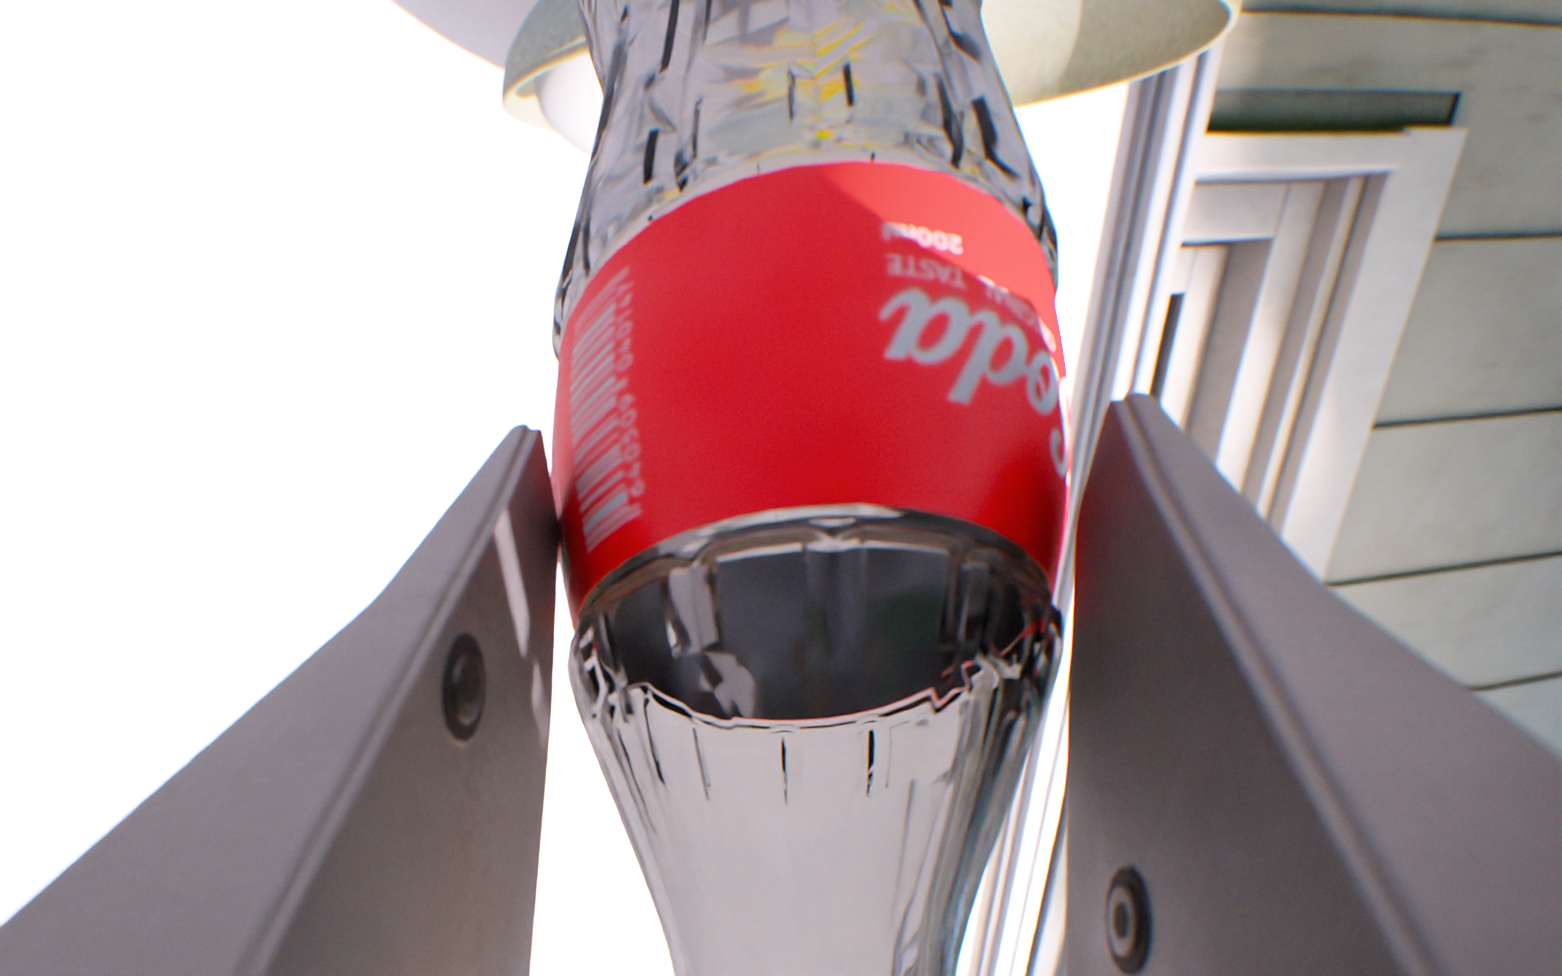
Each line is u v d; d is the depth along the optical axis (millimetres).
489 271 562
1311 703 52
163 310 529
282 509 591
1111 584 75
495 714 81
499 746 83
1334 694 52
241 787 60
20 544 562
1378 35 731
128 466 559
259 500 585
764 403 76
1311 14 710
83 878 57
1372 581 983
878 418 75
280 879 54
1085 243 644
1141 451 71
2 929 55
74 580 578
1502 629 1069
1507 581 1034
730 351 78
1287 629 56
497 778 83
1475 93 775
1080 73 451
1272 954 52
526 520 85
